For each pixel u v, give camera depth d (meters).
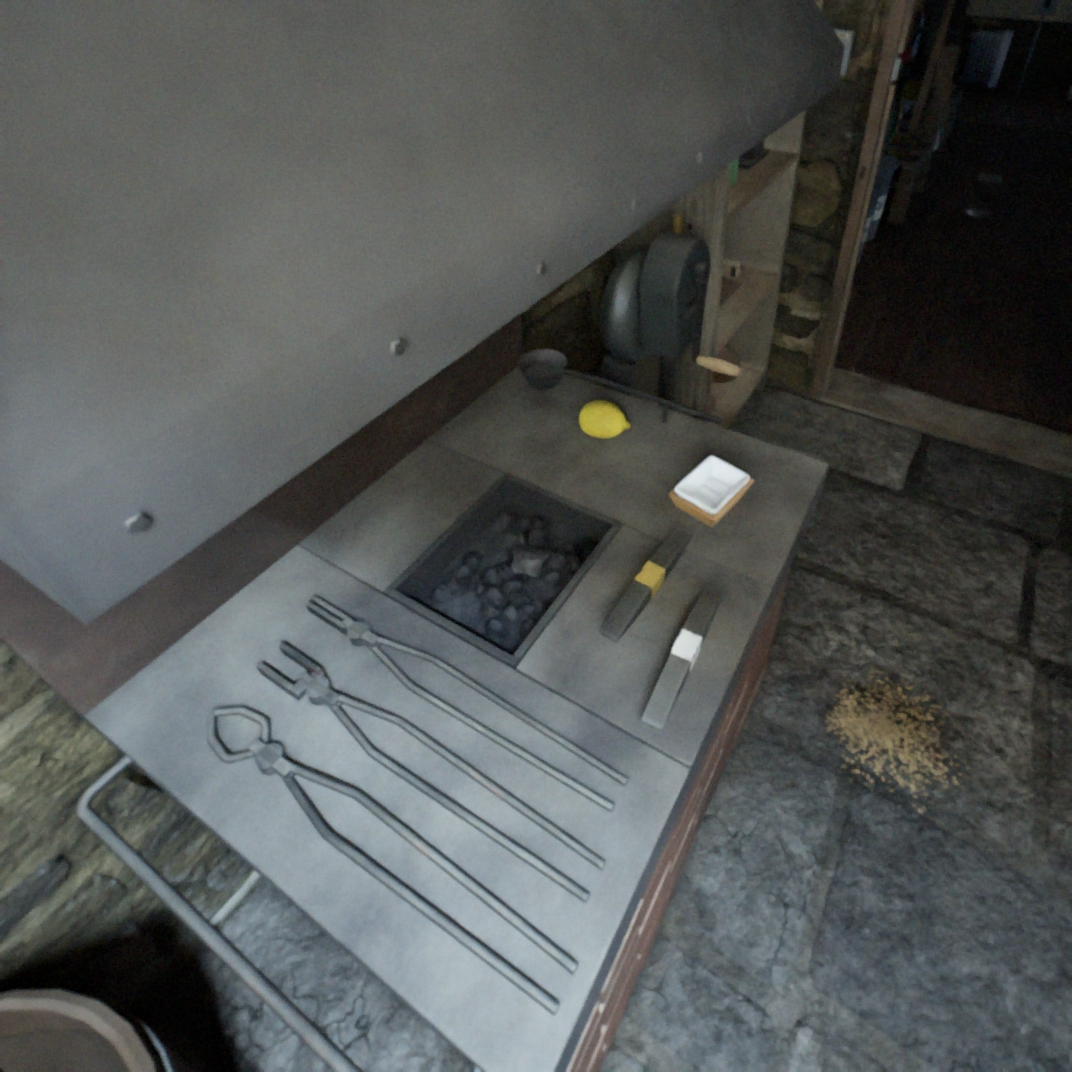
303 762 0.793
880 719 1.572
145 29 0.241
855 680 1.656
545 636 0.935
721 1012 1.155
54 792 0.912
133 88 0.234
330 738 0.816
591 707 0.852
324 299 0.266
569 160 0.398
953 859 1.343
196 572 0.912
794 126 2.028
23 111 0.210
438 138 0.329
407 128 0.316
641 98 0.472
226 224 0.246
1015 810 1.419
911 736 1.540
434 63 0.338
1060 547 2.015
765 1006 1.163
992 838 1.377
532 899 0.686
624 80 0.462
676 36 0.532
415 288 0.299
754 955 1.218
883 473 2.270
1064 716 1.585
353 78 0.301
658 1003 1.164
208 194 0.243
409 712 0.843
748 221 2.275
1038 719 1.582
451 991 0.628
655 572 0.992
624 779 0.773
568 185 0.392
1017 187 4.674
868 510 2.131
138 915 1.100
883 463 2.311
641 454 1.250
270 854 0.716
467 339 0.343
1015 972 1.203
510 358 1.445
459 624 1.014
